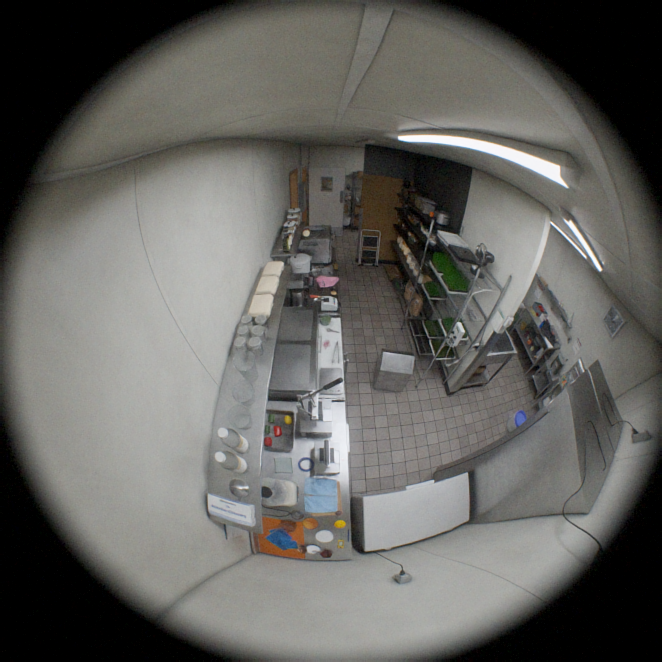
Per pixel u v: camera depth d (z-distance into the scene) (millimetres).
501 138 169
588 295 1150
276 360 1768
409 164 3031
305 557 764
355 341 3293
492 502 781
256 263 1641
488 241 1701
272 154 1528
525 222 1042
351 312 3702
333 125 794
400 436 2335
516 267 1341
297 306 2329
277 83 124
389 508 1132
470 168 1551
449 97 107
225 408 951
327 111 440
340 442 1480
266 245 1886
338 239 5601
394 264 4843
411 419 2482
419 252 3111
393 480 1959
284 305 2323
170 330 613
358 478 1993
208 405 868
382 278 4420
